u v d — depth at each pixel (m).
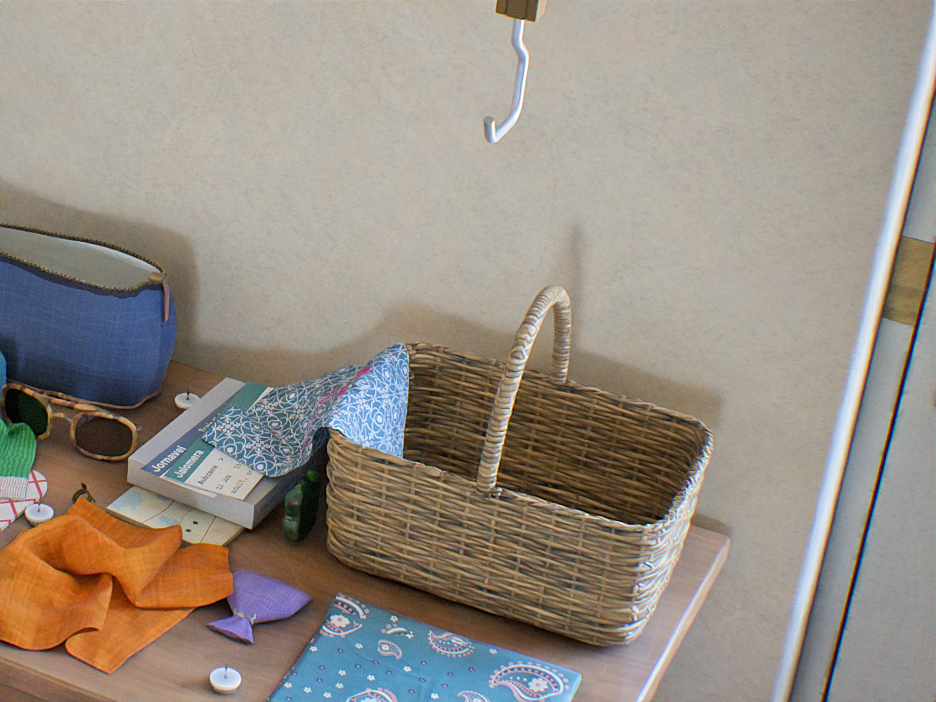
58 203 2.217
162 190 2.154
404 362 1.981
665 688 2.111
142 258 2.099
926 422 1.975
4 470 1.980
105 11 2.106
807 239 1.877
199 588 1.836
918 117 1.806
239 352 2.186
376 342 2.110
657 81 1.884
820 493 1.962
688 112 1.882
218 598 1.825
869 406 1.994
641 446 1.943
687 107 1.880
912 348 1.988
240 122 2.085
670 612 1.880
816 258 1.880
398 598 1.867
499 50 1.938
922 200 1.901
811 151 1.846
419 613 1.850
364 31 1.991
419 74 1.982
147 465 1.960
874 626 2.075
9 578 1.820
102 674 1.745
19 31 2.159
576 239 1.974
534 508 1.779
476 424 2.003
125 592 1.823
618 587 1.787
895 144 1.812
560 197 1.966
